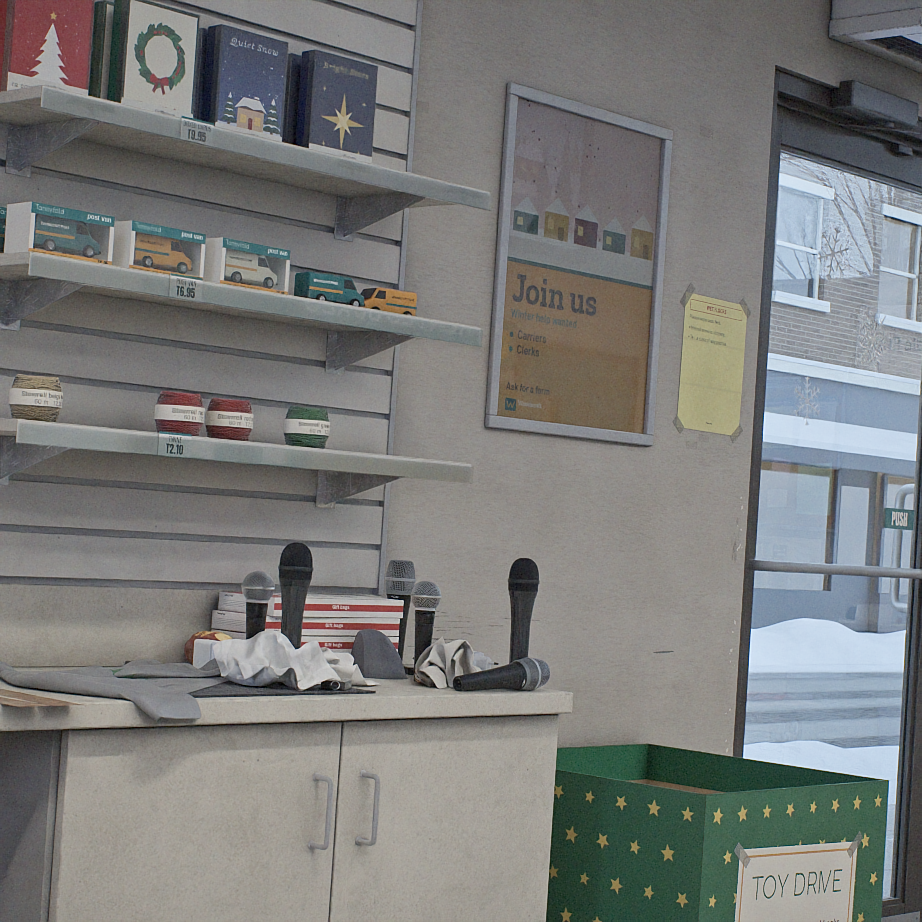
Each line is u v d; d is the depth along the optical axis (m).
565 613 4.031
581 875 3.573
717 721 4.400
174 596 3.305
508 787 3.257
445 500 3.779
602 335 4.090
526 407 3.932
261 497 3.447
